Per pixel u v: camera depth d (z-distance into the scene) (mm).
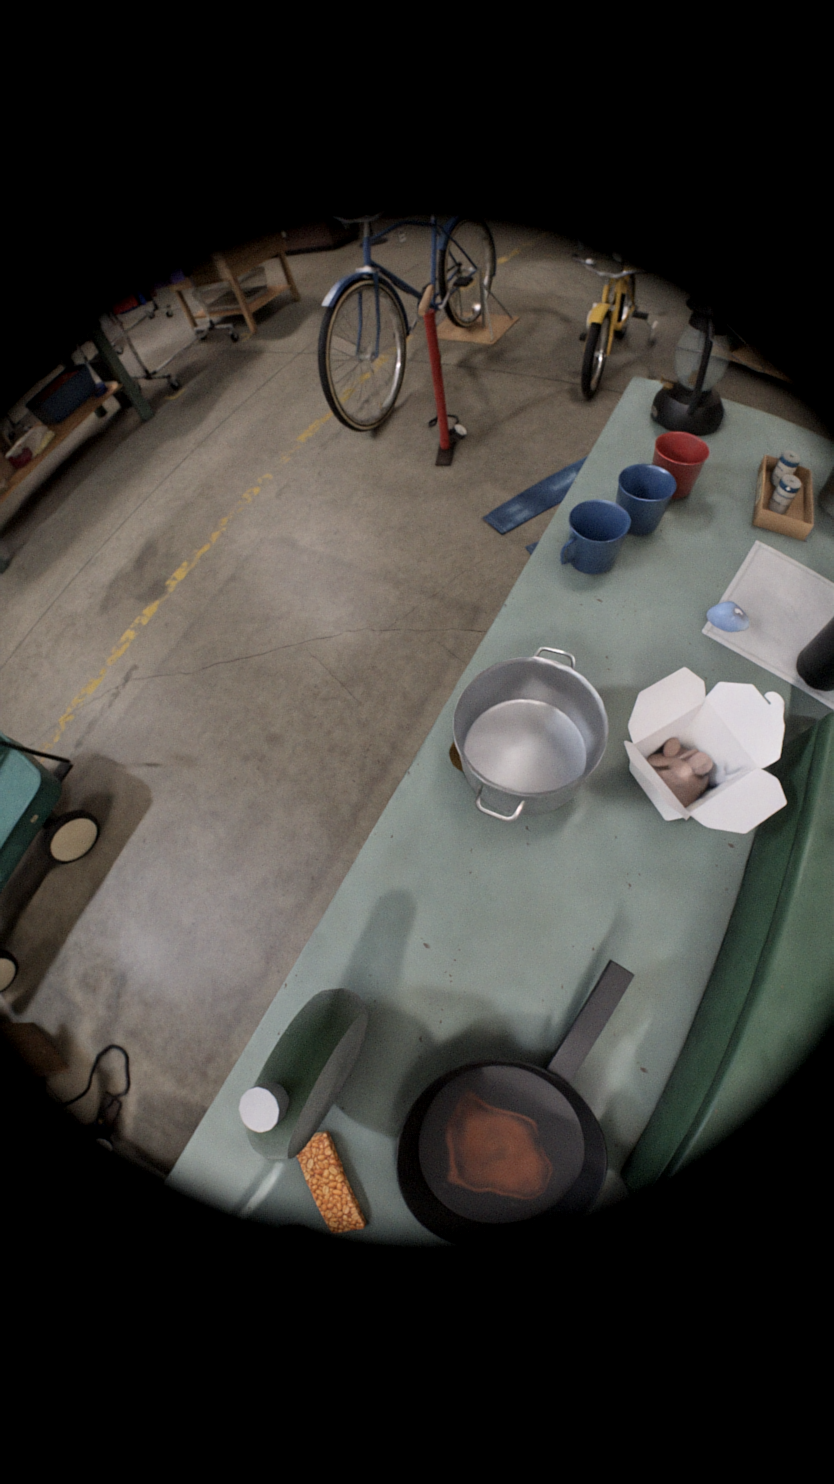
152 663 1792
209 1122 469
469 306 2626
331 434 2220
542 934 500
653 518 661
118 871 1447
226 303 3091
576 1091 430
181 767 1567
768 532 662
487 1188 399
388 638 1634
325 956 530
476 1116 432
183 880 1397
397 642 1620
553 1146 407
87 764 1649
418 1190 395
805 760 444
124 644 1870
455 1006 485
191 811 1490
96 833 1487
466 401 2151
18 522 2551
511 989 483
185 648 1790
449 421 2100
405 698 1522
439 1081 420
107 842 1499
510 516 1763
